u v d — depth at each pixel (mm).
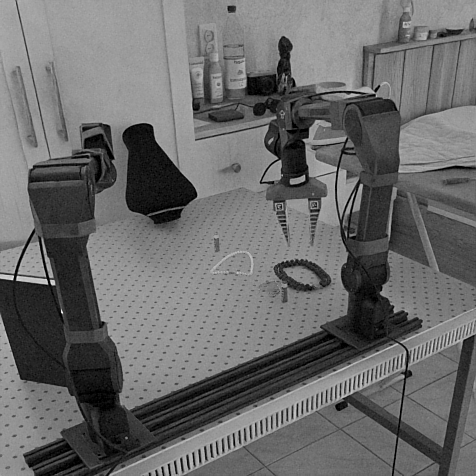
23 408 1256
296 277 1673
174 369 1348
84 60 1851
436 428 2327
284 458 2224
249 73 2711
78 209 900
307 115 1301
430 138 1980
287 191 1484
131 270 1737
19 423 1219
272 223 1971
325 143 2067
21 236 1990
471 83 3526
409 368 2637
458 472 2142
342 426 2353
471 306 1522
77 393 1053
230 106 2611
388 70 3157
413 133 2016
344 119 1166
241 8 2641
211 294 1612
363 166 1182
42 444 1167
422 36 3126
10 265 1786
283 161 1430
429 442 1924
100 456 1088
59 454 1139
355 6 2943
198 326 1487
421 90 3342
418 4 3138
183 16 1943
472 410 2404
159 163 1938
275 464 2201
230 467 2196
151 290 1639
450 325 1462
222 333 1459
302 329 1462
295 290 1615
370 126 1130
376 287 1337
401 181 1753
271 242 1857
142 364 1367
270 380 1306
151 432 1185
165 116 2069
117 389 1048
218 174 2450
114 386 1042
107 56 1881
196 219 2016
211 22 2598
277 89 2824
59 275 934
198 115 2509
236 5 2624
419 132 2017
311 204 1503
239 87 2670
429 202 3094
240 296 1598
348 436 2307
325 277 1655
